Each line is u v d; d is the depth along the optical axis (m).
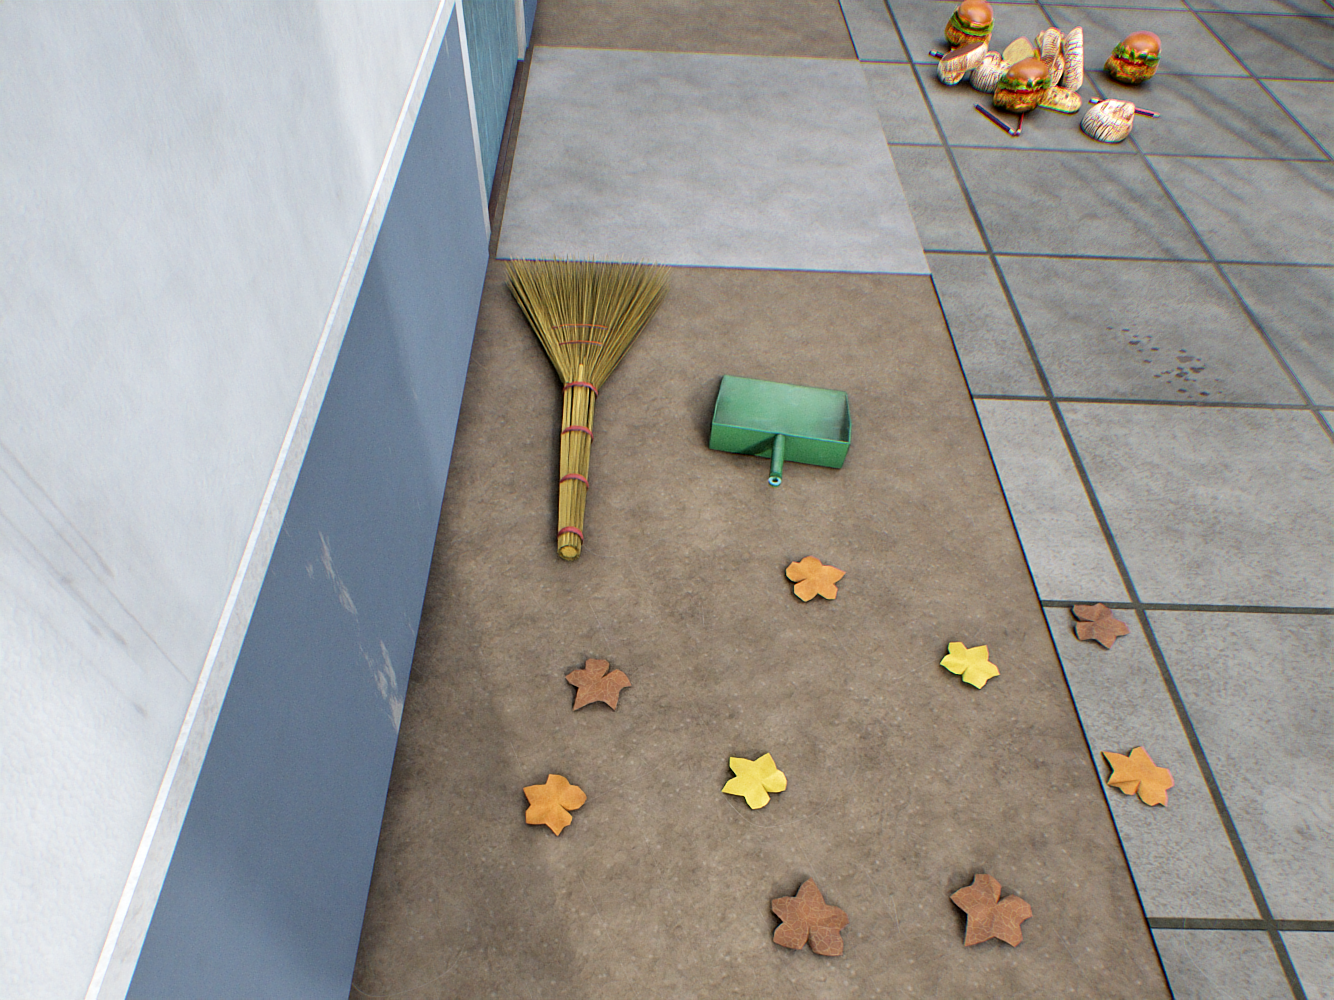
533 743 0.966
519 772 0.945
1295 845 0.922
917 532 1.173
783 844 0.907
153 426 0.455
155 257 0.454
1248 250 1.614
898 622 1.082
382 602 0.887
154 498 0.458
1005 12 2.251
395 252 0.907
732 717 0.994
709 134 1.805
